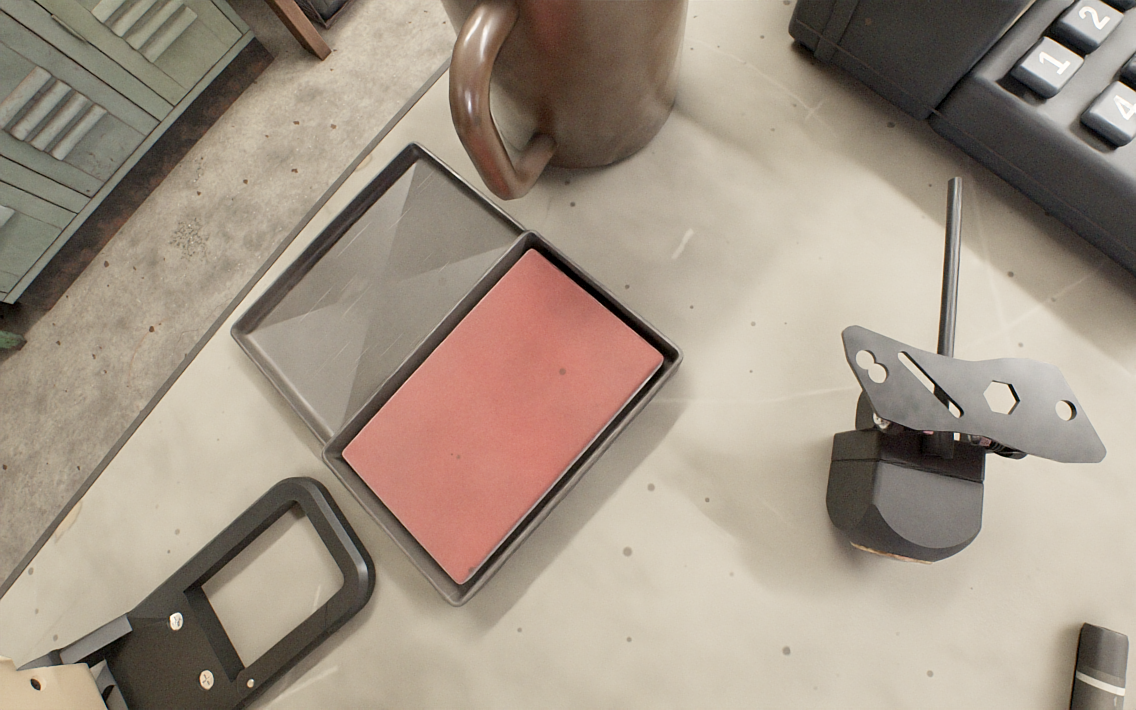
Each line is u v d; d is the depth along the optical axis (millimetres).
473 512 146
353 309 177
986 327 153
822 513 147
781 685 139
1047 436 103
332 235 184
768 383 158
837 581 143
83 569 171
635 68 135
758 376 159
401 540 146
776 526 148
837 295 161
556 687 145
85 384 1050
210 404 179
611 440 144
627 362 150
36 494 1005
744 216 171
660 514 153
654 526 152
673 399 160
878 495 117
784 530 148
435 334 159
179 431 179
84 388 1048
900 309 158
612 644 146
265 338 179
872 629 139
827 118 176
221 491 171
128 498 175
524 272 160
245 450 174
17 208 935
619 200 178
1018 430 104
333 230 183
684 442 157
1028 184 151
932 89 153
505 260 162
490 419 151
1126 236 139
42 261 1028
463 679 149
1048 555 137
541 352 154
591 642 147
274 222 1079
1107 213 138
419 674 151
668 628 146
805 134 175
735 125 179
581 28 116
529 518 153
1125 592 132
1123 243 141
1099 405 144
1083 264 154
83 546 173
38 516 993
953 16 132
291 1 1022
